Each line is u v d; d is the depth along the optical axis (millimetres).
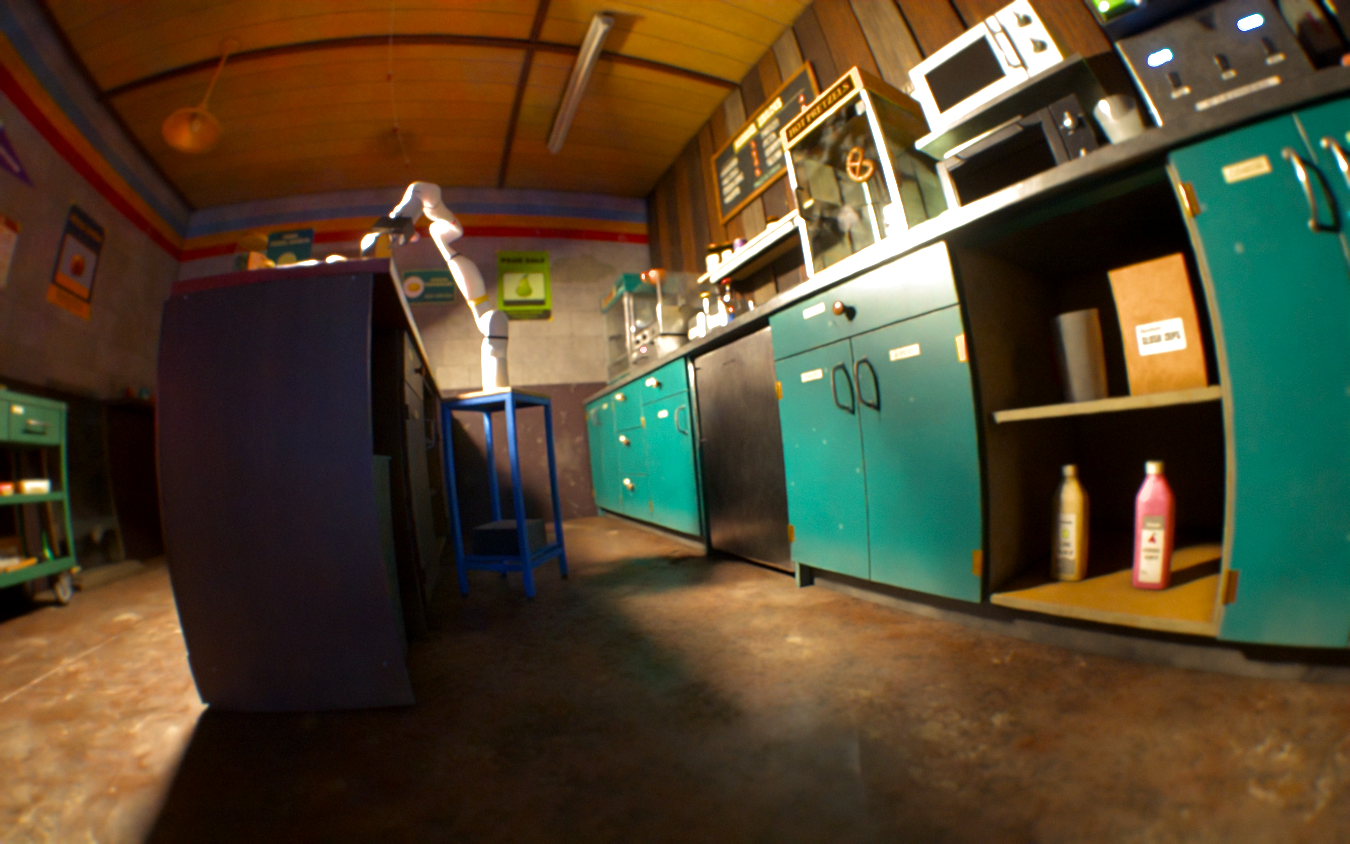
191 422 604
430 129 2469
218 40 1039
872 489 1090
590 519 3416
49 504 844
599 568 1905
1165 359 528
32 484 621
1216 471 668
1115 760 336
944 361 876
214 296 631
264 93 1569
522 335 3429
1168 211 549
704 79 2396
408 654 1007
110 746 282
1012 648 734
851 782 494
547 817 473
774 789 511
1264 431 306
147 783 267
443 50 1818
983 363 832
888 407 1029
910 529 983
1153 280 527
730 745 633
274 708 621
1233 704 275
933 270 870
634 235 3878
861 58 1591
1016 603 743
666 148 3182
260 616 641
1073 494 746
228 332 648
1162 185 470
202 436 615
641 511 2603
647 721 728
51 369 924
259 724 559
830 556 1239
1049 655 659
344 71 1703
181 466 588
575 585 1663
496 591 1612
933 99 1006
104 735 296
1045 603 685
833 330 1175
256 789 385
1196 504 721
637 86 2442
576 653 1046
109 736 303
